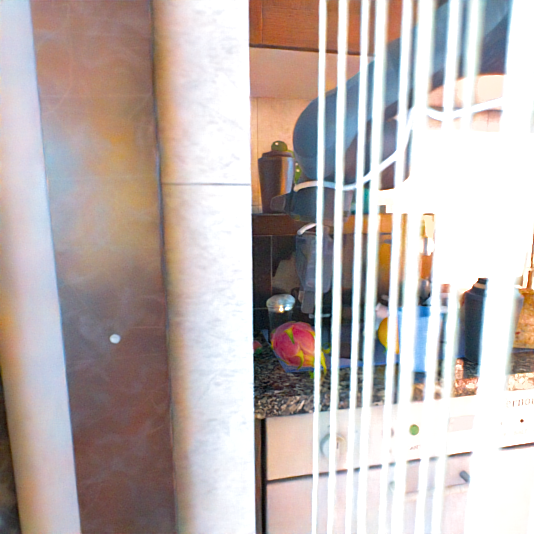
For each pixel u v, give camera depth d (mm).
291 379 605
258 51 769
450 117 140
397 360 673
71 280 328
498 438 102
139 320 344
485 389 127
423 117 129
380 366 655
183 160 359
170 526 382
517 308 619
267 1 736
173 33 340
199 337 388
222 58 351
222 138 362
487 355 125
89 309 334
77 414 346
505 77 923
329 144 424
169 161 356
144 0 306
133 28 307
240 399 407
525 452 712
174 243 369
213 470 414
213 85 353
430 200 1221
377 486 659
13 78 317
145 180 327
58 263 324
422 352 615
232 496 423
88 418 349
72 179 316
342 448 612
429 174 1206
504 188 116
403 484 151
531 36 87
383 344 697
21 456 366
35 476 372
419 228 135
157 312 346
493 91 1027
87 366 342
